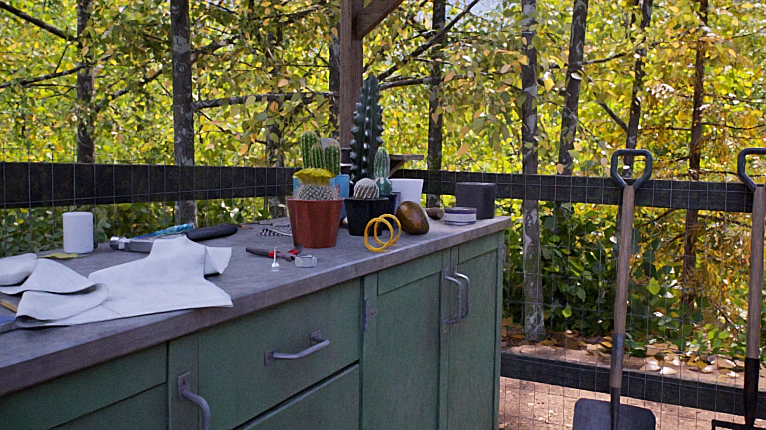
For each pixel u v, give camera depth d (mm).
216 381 939
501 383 3193
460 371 1825
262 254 1260
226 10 5633
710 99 6226
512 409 2875
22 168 1339
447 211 1870
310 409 1160
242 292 952
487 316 2013
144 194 1612
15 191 1328
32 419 685
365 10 2314
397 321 1454
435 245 1566
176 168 1707
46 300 833
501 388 3126
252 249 1274
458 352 1804
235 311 933
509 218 2090
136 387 803
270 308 1042
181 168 1722
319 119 4167
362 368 1315
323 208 1360
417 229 1602
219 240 1476
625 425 2146
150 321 798
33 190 1362
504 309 4665
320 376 1183
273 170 2069
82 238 1267
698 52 5309
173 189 1701
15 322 750
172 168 1694
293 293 1056
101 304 860
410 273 1488
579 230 4771
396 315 1448
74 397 727
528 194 2379
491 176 2432
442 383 1693
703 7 5272
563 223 4621
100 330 748
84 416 747
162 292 932
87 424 751
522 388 3131
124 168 1561
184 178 1733
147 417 829
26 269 923
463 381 1850
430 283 1608
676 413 2868
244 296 948
